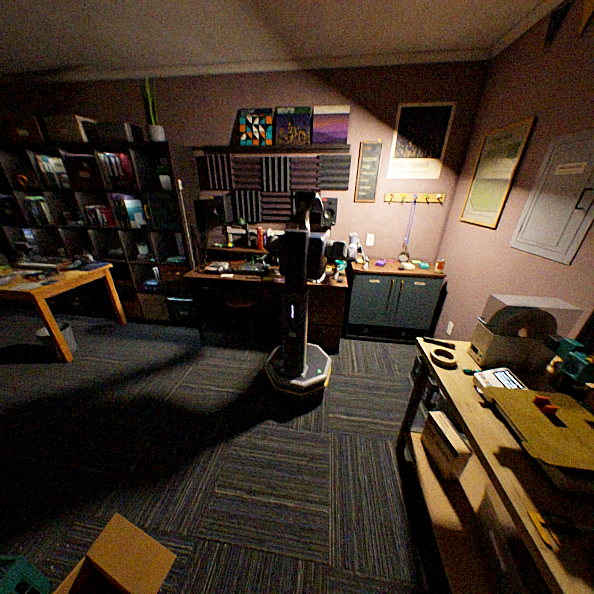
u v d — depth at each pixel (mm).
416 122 1988
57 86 2259
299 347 1554
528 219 1333
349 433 1545
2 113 2436
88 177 2164
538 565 482
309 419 1636
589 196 1029
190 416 1646
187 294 2546
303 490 1250
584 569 458
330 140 2090
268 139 2157
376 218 2349
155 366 2102
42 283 1936
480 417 763
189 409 1698
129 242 2486
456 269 2040
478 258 1756
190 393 1830
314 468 1349
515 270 1407
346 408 1721
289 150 2196
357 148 2126
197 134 2261
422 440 1298
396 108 1969
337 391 1865
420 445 1286
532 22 1394
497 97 1671
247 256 2715
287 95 2037
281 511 1168
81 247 2672
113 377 1975
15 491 1231
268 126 2129
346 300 2671
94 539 1067
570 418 649
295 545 1057
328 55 1837
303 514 1158
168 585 946
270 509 1174
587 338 711
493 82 1725
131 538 909
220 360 2185
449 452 1094
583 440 592
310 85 1986
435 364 993
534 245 1285
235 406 1726
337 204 2132
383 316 2316
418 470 1171
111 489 1244
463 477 1144
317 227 2467
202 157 2341
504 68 1620
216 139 2256
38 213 2452
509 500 562
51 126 2063
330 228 2445
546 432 611
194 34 1605
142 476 1302
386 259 2504
